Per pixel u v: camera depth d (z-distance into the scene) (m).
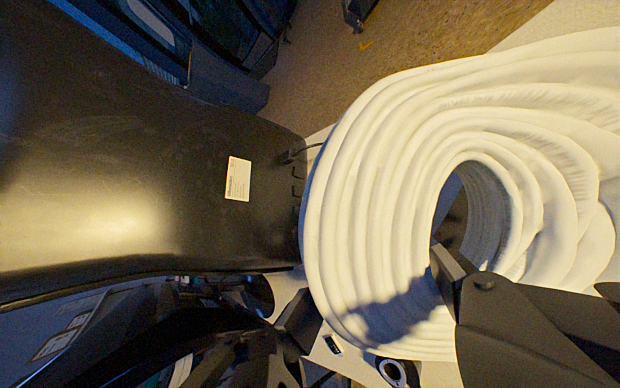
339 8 1.428
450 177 0.263
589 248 0.074
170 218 0.213
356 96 1.183
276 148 0.387
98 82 0.185
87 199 0.163
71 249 0.156
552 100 0.063
